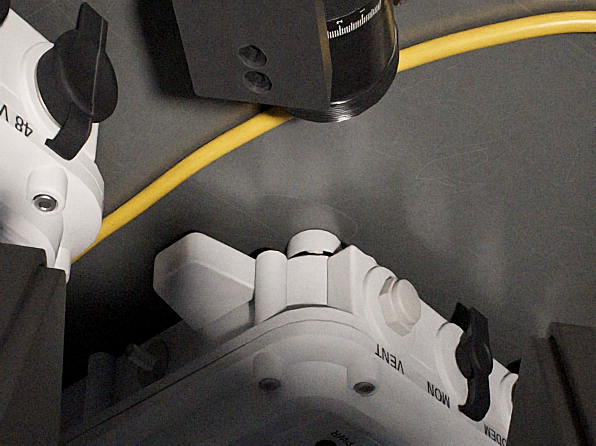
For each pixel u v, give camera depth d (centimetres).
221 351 47.8
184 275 47.8
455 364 50.3
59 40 38.1
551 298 53.0
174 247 48.2
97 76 39.0
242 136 44.7
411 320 47.2
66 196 38.8
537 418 10.6
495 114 44.7
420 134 45.5
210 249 47.8
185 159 46.1
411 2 40.8
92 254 50.8
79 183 39.3
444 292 52.7
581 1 40.8
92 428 51.7
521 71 43.1
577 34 41.9
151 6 41.0
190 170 46.0
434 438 49.8
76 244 41.4
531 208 48.6
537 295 52.8
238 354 47.0
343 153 46.3
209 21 29.7
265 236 49.9
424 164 46.7
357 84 36.6
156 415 49.5
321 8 29.5
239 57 30.3
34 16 41.3
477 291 52.6
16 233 38.3
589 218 49.1
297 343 45.7
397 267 51.4
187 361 50.7
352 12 34.2
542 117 44.8
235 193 47.9
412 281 52.1
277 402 46.2
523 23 41.0
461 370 50.2
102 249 50.5
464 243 50.2
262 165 46.8
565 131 45.4
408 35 41.9
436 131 45.4
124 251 50.6
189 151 46.2
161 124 45.1
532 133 45.5
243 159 46.5
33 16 41.3
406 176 47.2
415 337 49.2
